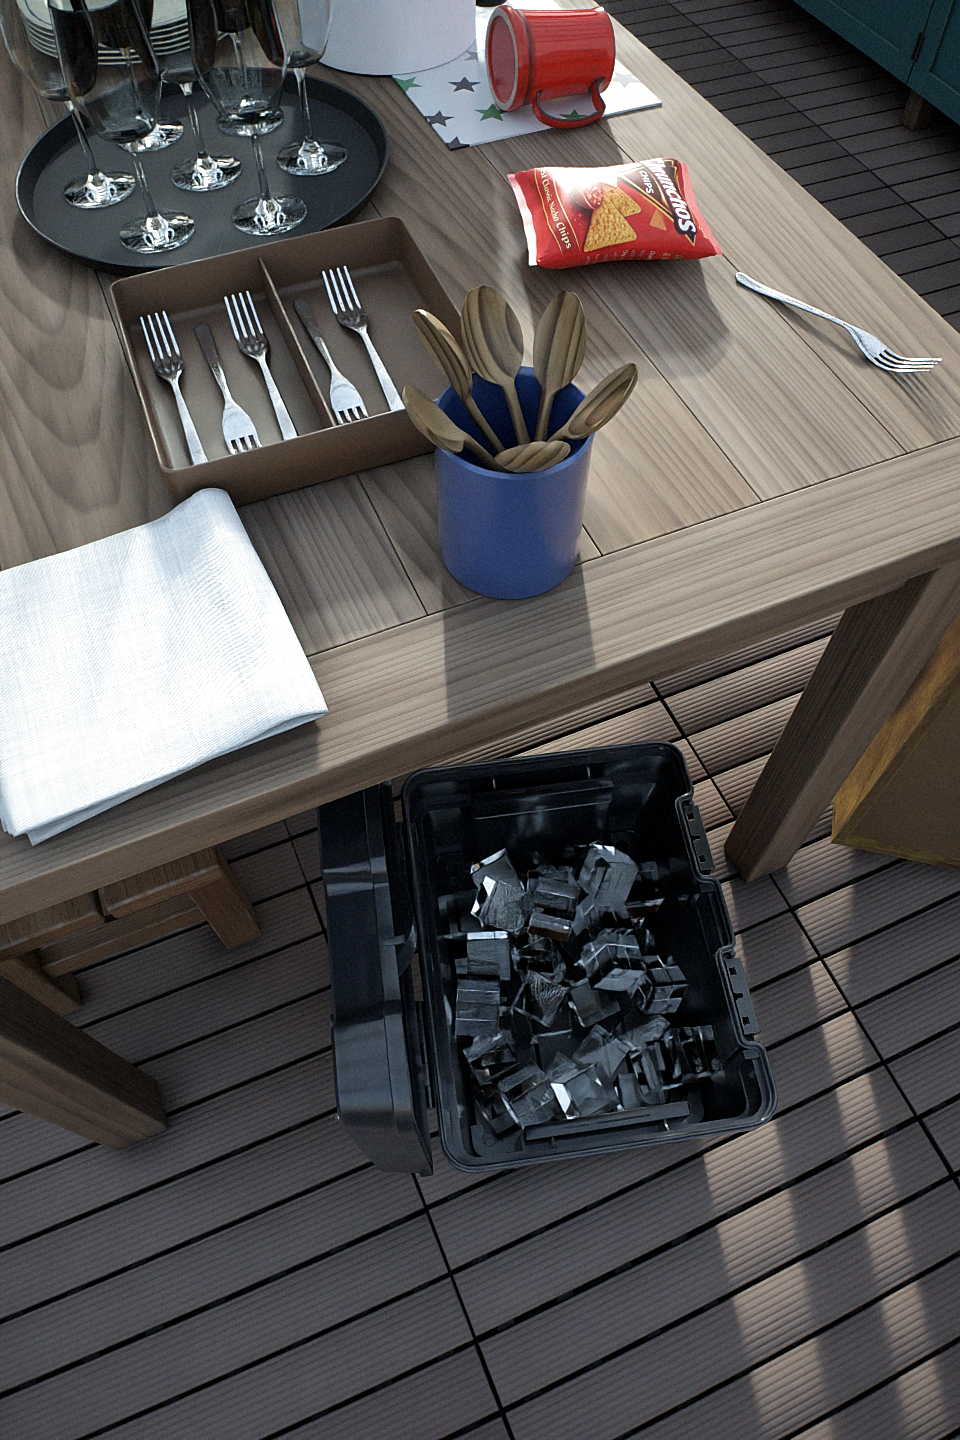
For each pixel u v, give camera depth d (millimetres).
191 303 806
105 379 780
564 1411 1034
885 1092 1204
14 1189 1151
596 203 807
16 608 633
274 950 1309
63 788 565
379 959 710
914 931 1311
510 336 600
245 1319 1082
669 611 655
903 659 895
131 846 575
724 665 1537
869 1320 1075
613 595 662
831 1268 1103
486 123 974
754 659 1543
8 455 736
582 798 1192
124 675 606
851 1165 1160
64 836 572
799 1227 1126
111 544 660
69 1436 1021
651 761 1194
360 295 826
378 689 624
